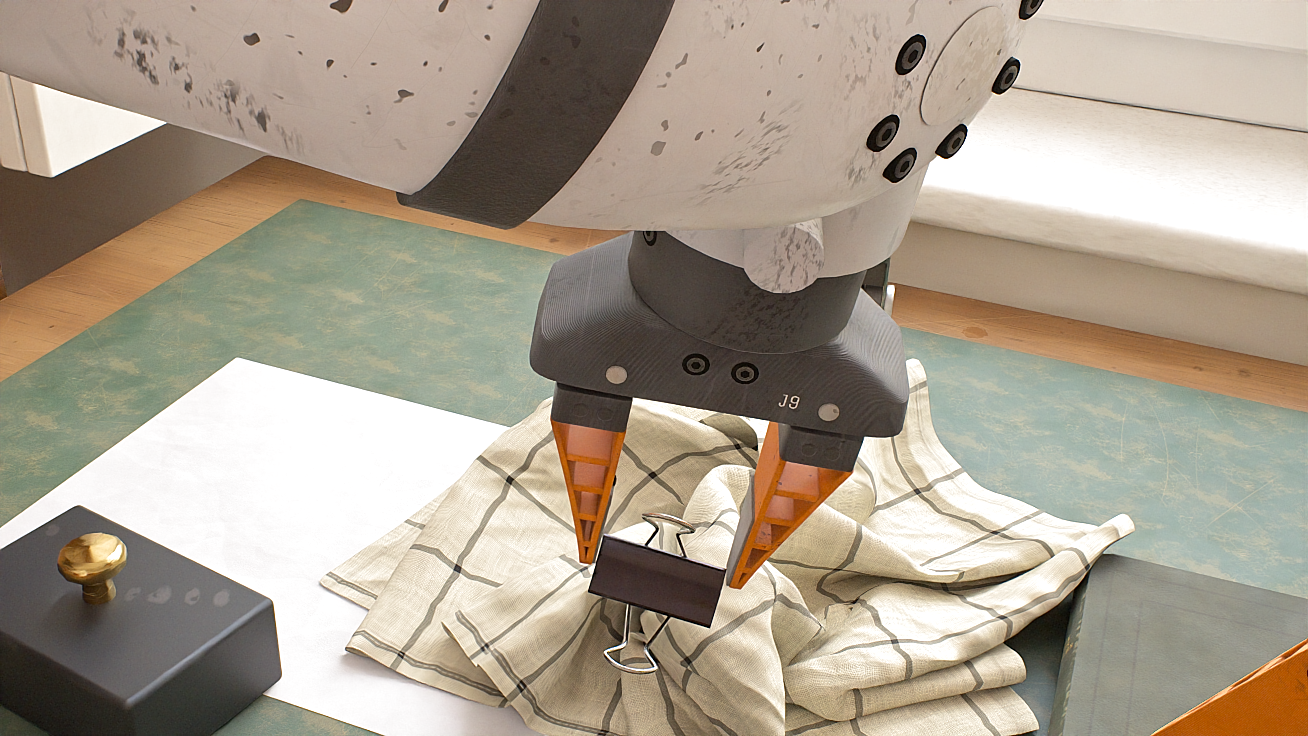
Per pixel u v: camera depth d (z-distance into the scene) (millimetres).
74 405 727
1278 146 912
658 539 603
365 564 621
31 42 170
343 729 538
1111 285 855
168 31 166
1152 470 711
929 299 866
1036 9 239
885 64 214
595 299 393
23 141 761
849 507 630
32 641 515
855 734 540
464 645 558
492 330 811
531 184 189
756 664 507
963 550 632
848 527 586
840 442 413
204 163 1080
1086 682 538
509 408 739
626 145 190
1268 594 587
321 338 796
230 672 529
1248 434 743
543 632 530
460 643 559
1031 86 985
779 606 537
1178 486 699
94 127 787
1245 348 841
